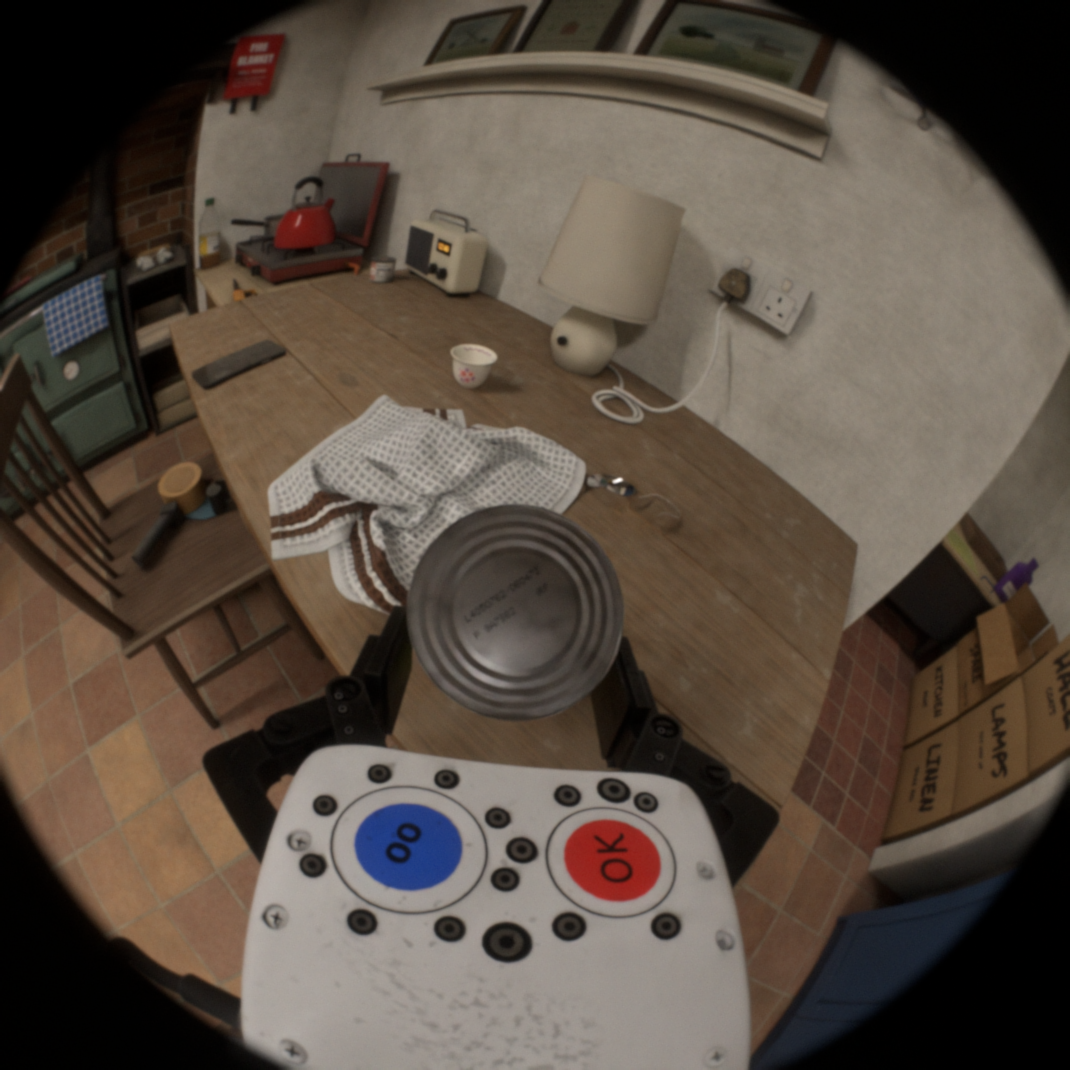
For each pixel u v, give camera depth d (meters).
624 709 0.125
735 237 0.526
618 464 0.548
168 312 1.233
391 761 0.083
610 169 0.584
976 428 0.380
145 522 0.611
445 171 0.805
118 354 0.946
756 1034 0.426
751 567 0.481
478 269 0.817
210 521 0.665
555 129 0.588
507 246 0.826
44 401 0.710
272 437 0.428
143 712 0.713
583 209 0.485
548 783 0.086
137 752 0.639
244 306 0.660
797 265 0.484
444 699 0.296
